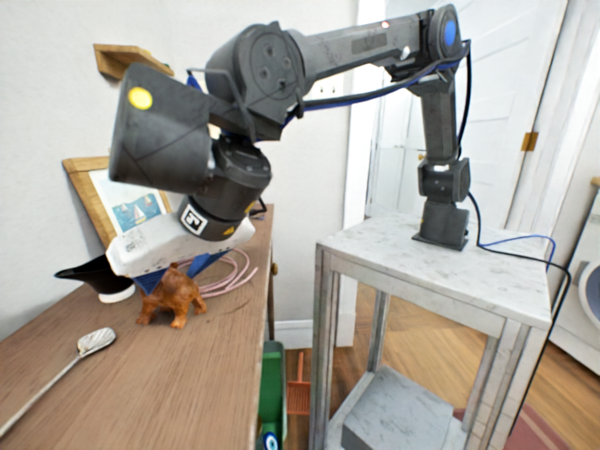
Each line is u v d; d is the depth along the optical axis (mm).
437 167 1846
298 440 872
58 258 398
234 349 289
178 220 230
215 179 184
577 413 978
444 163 459
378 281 446
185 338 305
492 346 665
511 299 336
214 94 209
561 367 1183
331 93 929
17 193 338
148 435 203
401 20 275
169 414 219
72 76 430
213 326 325
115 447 195
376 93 244
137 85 141
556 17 1047
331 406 988
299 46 198
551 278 1285
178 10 814
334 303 571
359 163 1010
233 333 314
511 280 385
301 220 1077
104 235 446
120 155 140
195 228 223
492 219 1372
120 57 514
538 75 1119
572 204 1161
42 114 375
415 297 405
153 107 148
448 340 1338
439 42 301
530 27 1152
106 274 347
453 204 506
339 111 957
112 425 210
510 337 326
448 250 494
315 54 211
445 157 451
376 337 929
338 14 860
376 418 709
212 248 281
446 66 321
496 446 367
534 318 304
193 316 344
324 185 1040
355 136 975
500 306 326
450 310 372
